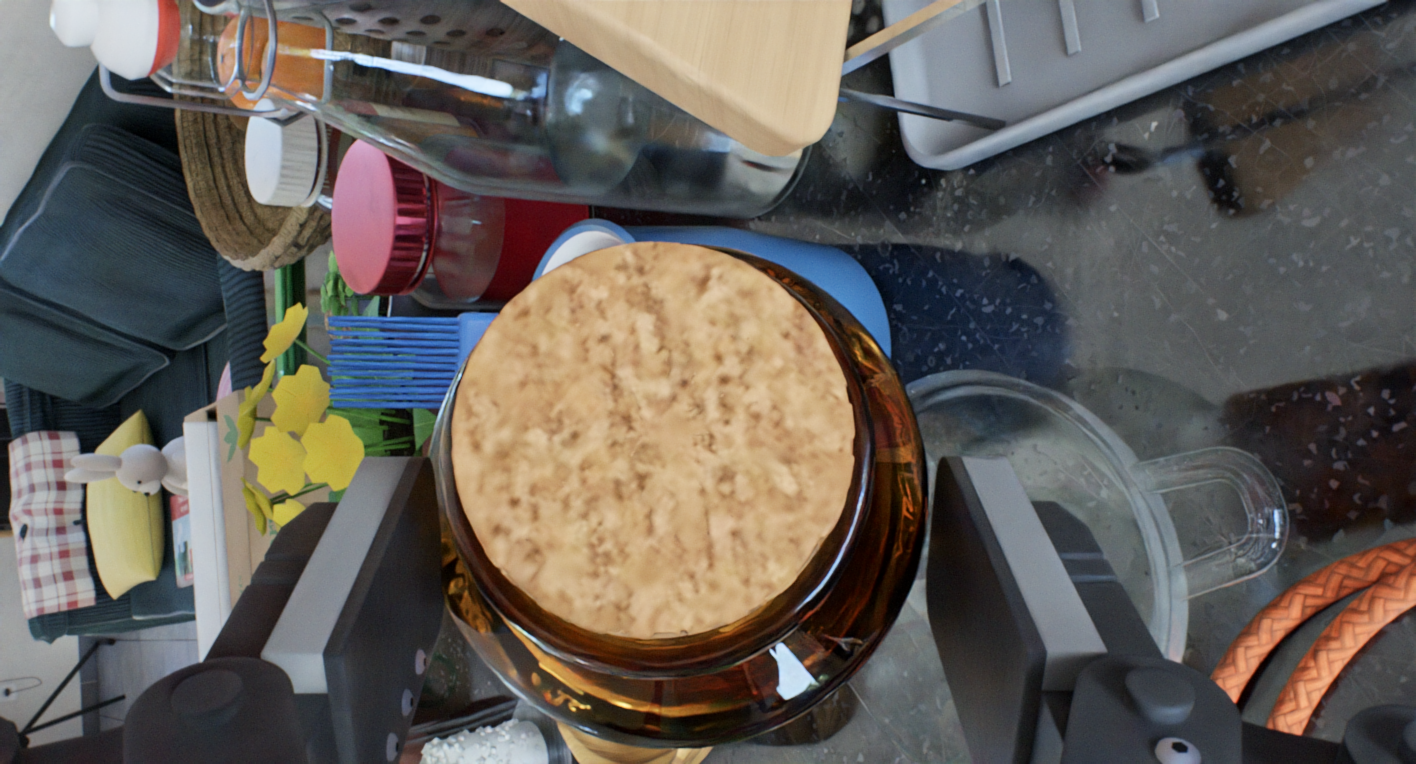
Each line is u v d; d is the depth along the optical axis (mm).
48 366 2730
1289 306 305
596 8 246
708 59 264
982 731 112
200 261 1988
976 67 376
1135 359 339
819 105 284
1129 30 334
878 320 403
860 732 425
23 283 2324
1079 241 352
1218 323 320
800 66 282
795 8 285
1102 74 341
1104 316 346
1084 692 91
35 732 5135
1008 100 367
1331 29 296
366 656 104
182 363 2714
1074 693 91
